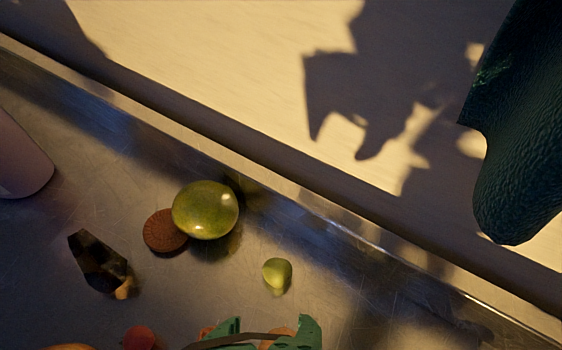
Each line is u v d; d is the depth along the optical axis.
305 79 0.276
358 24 0.220
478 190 0.163
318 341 0.187
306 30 0.244
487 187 0.154
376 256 0.298
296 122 0.320
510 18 0.157
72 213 0.377
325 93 0.275
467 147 0.240
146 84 0.426
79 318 0.317
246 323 0.313
